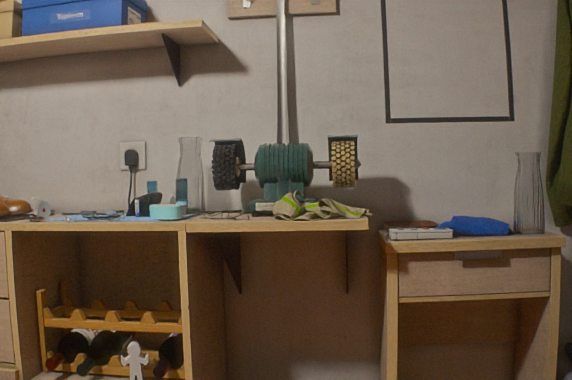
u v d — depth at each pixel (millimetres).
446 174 1636
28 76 1758
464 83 1627
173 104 1711
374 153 1655
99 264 1730
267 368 1693
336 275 1670
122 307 1724
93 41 1583
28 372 1381
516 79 1612
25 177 1762
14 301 1349
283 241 1684
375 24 1650
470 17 1622
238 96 1691
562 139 1558
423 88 1639
